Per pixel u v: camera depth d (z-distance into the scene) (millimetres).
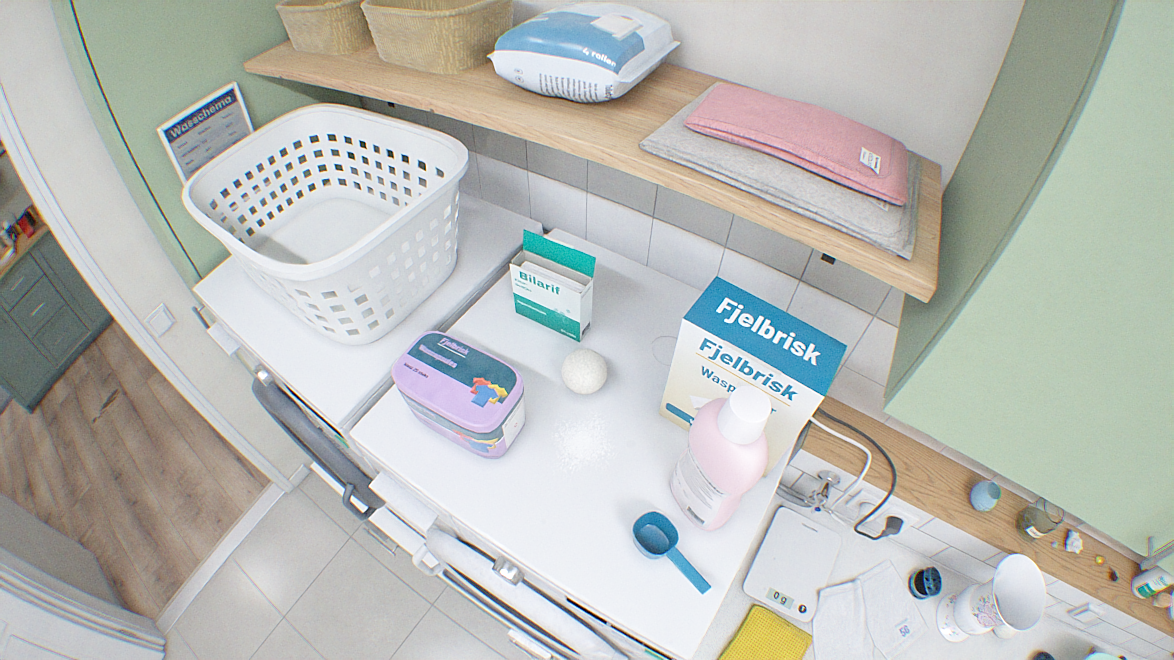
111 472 1874
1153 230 217
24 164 603
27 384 1930
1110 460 347
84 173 773
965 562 891
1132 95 178
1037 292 321
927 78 513
